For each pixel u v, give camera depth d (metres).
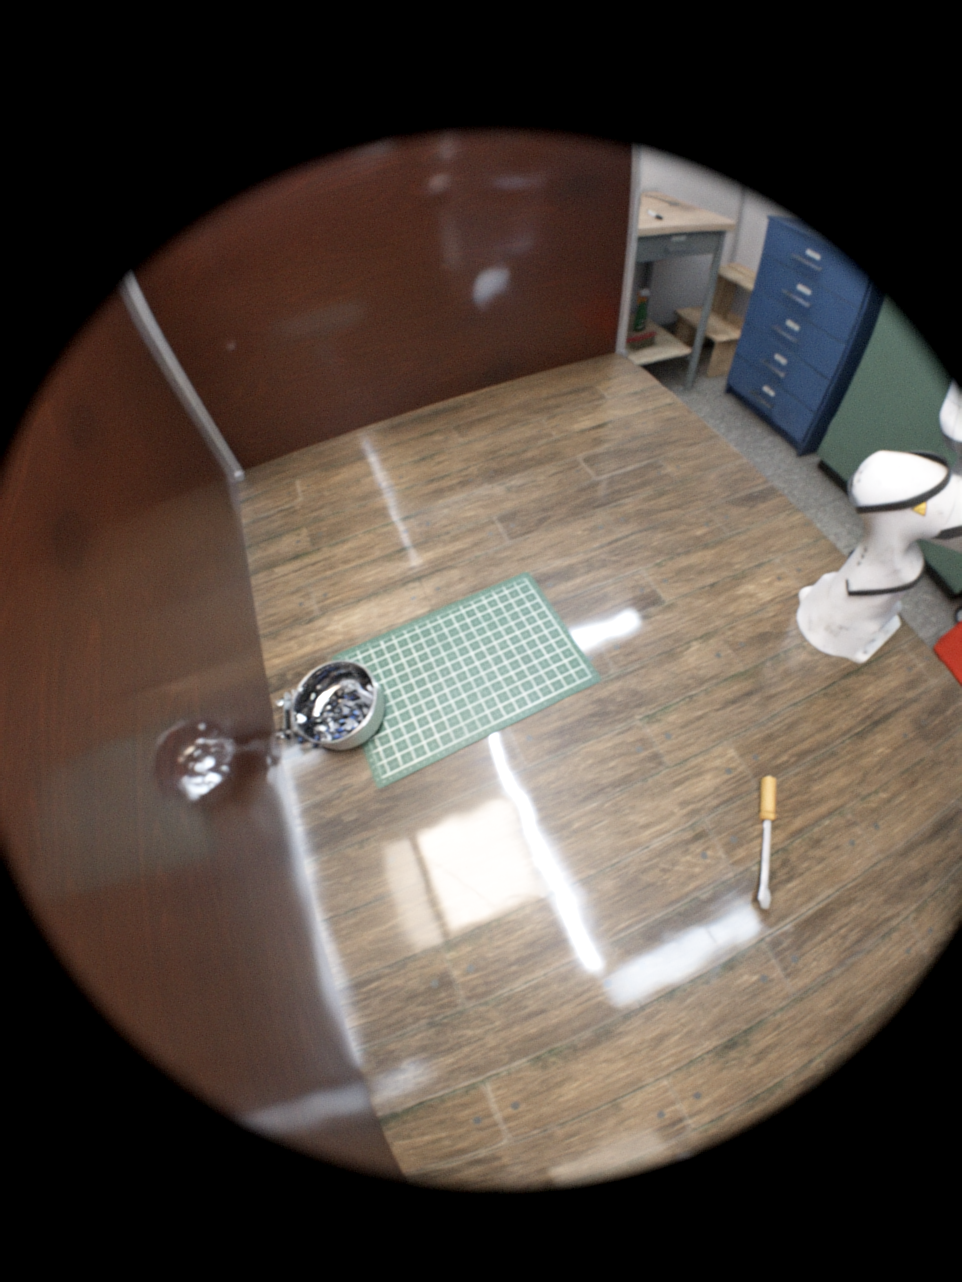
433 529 1.084
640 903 0.677
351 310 1.043
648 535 1.025
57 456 0.457
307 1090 0.452
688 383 2.430
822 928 0.630
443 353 1.223
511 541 1.047
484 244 1.026
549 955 0.653
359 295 1.022
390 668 0.906
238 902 0.515
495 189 0.924
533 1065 0.583
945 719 0.763
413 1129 0.548
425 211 0.919
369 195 0.848
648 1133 0.522
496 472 1.165
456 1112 0.558
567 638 0.908
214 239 0.793
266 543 1.110
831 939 0.621
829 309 1.618
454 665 0.898
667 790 0.755
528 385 1.350
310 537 1.106
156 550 0.648
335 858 0.743
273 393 1.129
